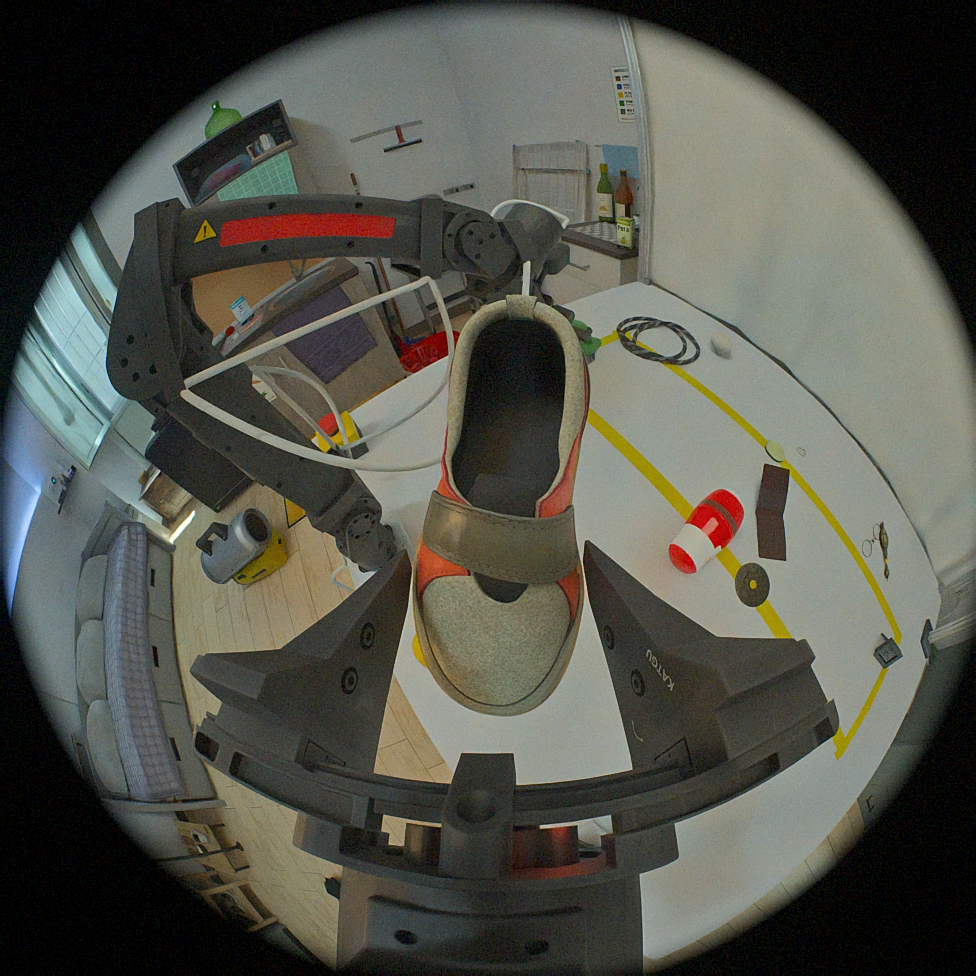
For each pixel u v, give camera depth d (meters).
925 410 0.146
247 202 0.082
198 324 0.132
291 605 1.332
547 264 0.307
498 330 0.101
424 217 0.167
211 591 1.454
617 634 0.085
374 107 0.672
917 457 0.196
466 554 0.086
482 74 0.533
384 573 0.101
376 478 0.493
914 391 0.162
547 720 0.294
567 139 0.748
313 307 1.202
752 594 0.306
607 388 0.505
